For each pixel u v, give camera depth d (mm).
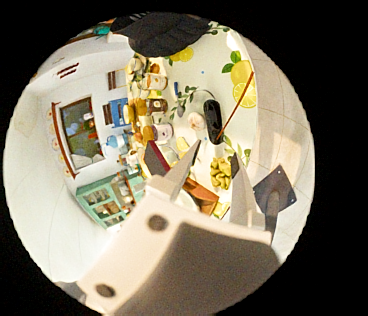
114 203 2138
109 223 2391
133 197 2041
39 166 661
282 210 297
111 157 1928
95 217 1896
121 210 2272
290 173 244
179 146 376
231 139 188
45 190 714
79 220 1425
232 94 131
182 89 242
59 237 578
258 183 586
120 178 2213
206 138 255
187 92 234
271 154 418
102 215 2142
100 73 993
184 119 298
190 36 59
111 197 1974
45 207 589
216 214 303
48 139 942
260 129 452
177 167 66
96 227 2099
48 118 774
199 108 230
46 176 825
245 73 71
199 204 370
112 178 1941
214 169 250
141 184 734
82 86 949
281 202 325
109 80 1119
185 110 277
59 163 1264
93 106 1289
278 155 351
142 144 715
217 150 237
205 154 280
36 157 599
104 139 1695
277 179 383
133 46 120
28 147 393
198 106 230
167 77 261
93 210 1947
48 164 941
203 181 324
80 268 502
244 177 58
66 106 1029
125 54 665
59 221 779
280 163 343
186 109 272
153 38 84
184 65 179
